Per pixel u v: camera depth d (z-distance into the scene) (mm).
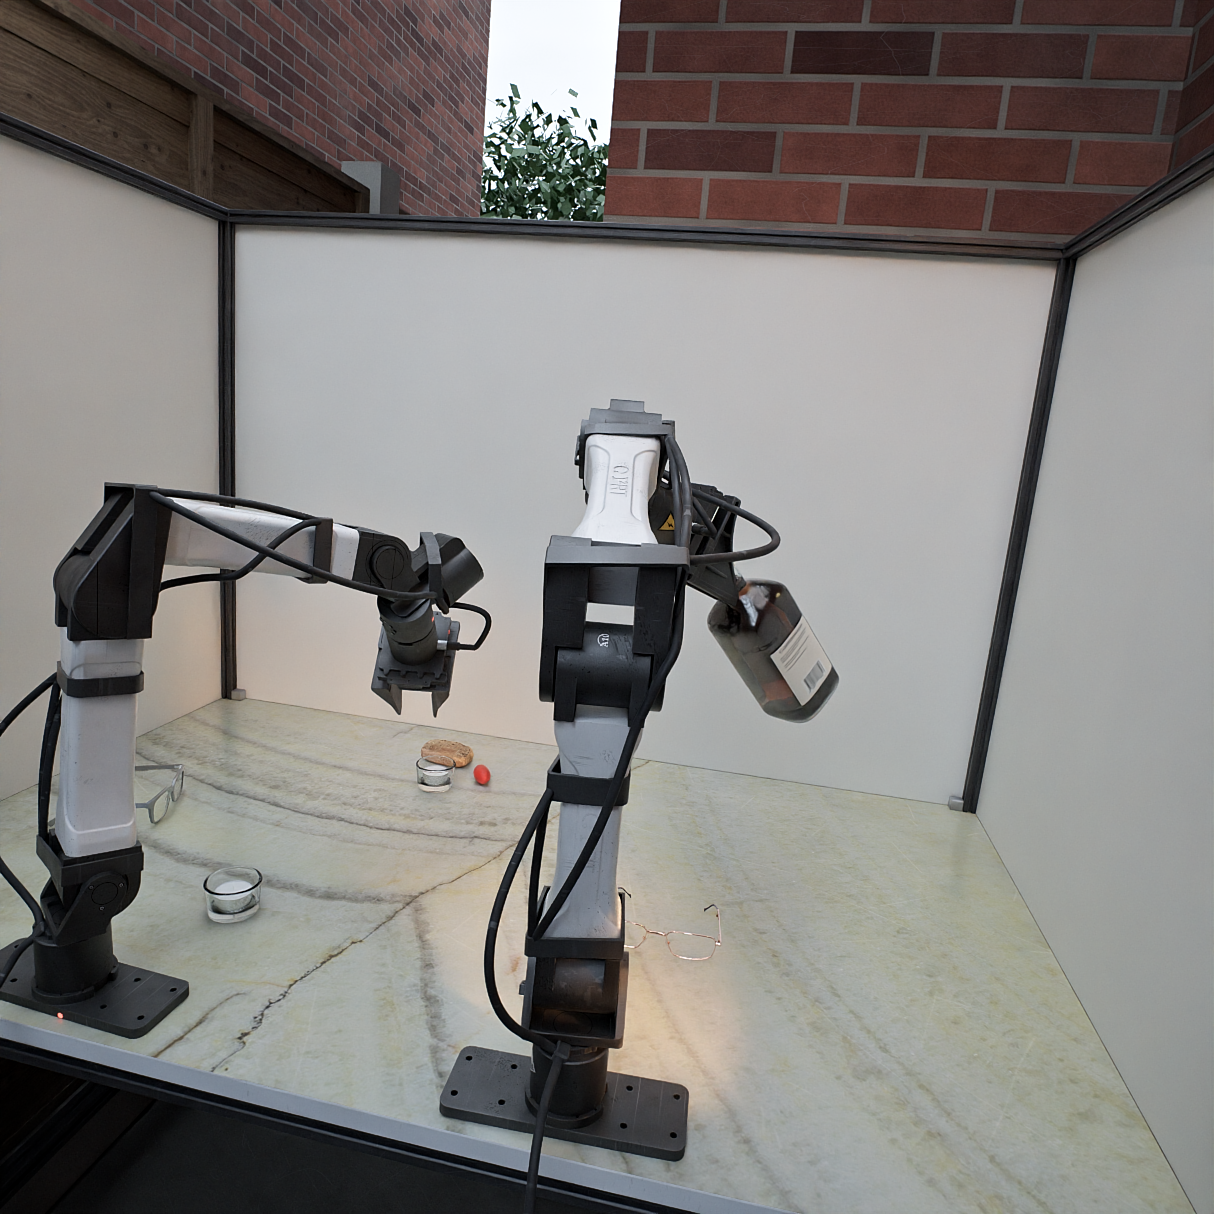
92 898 717
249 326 1423
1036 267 1179
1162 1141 681
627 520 613
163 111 1289
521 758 1390
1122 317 972
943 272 1203
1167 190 843
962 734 1319
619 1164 630
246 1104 704
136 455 1265
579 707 625
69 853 708
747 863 1105
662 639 580
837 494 1289
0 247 999
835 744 1361
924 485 1262
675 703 1401
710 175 1368
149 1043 707
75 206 1098
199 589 1449
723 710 1387
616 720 605
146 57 1224
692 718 1400
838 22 1290
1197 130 1153
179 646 1415
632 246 1280
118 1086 720
